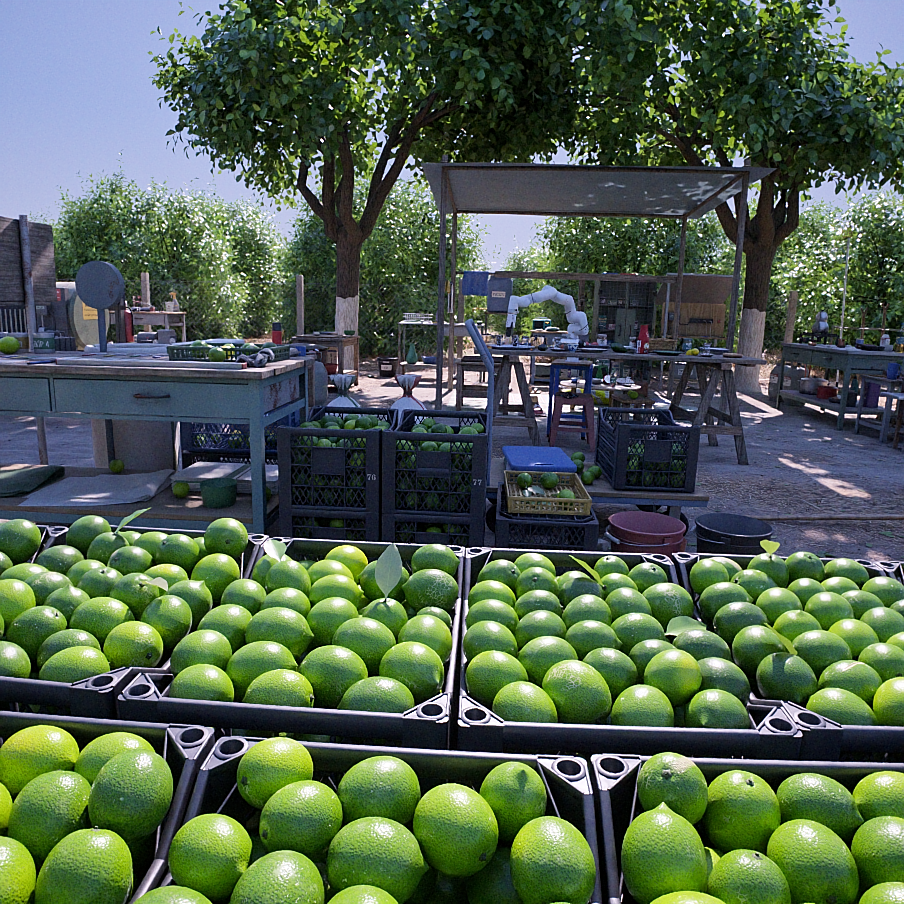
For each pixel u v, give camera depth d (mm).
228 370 2311
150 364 2369
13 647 786
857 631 882
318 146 8749
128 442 3192
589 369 5315
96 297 2997
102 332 3033
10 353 2781
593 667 803
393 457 2308
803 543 3047
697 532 2506
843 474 4460
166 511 2485
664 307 9323
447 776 639
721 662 797
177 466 3506
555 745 686
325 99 6751
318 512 2367
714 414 5071
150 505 2552
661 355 4608
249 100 8121
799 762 632
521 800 575
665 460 2936
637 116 7356
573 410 7008
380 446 2332
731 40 6438
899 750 686
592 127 7817
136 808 537
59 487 2738
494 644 851
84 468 3077
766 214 8467
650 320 9469
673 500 2933
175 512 2477
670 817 534
